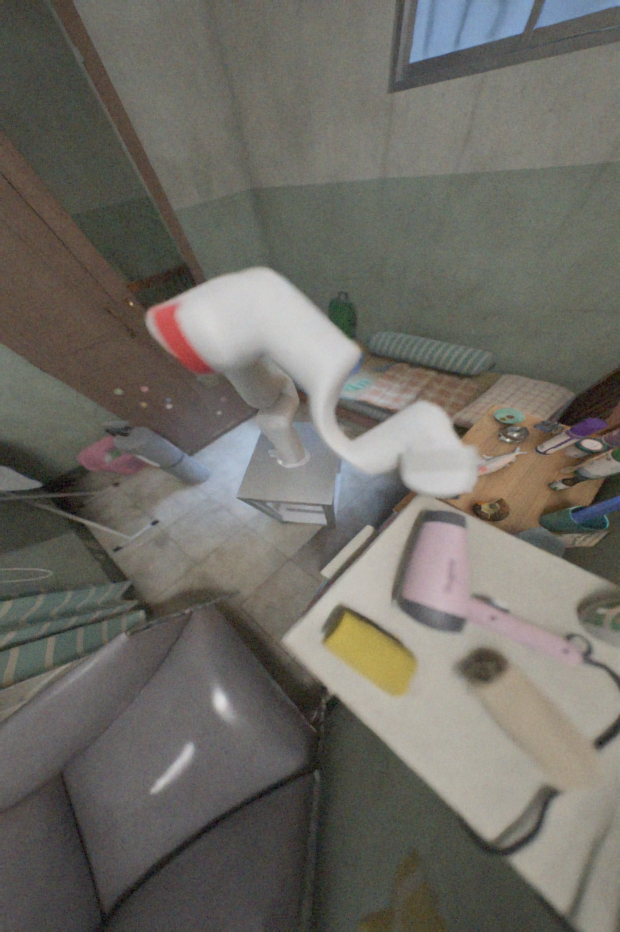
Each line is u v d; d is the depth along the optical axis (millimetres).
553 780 202
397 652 255
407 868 277
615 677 256
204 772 566
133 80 887
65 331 868
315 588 1183
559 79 660
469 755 242
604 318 988
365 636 263
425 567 289
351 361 245
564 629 290
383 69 801
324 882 409
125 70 864
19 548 1043
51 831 516
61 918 448
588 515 503
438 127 834
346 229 1249
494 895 256
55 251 735
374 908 328
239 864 428
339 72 856
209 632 786
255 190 1344
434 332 1435
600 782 192
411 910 245
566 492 616
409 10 718
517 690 226
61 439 1526
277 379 495
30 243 694
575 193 790
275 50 896
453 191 935
